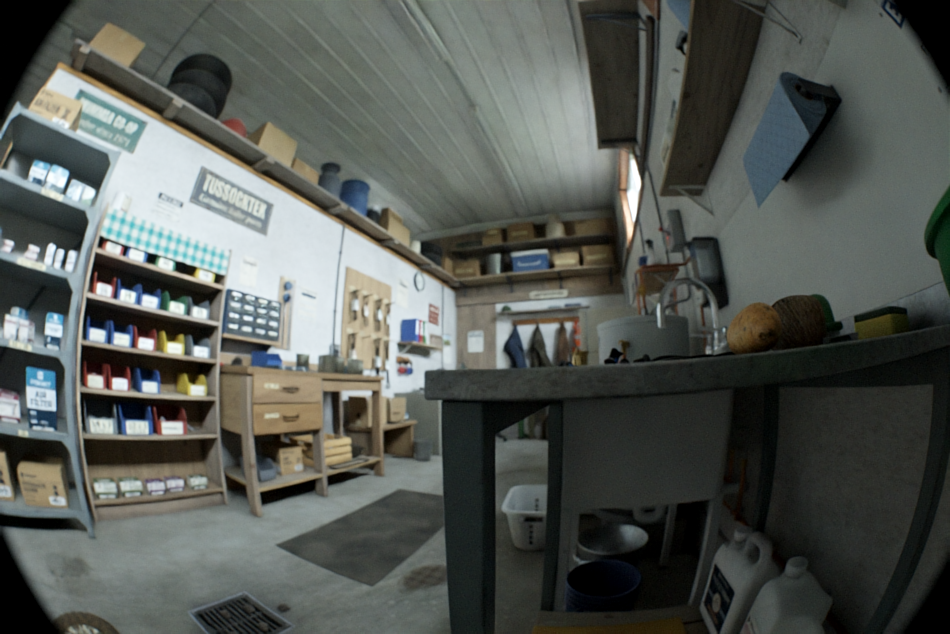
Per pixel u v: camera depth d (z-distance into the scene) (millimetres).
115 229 928
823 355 152
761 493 542
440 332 5439
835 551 266
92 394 885
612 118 2126
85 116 572
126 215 985
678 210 1593
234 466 1839
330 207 3001
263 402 1677
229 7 1243
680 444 686
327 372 2331
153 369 1349
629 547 1092
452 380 239
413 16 1880
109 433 855
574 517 1210
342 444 2498
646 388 197
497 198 5240
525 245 5549
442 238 6349
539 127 3503
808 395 522
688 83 634
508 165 4322
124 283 1154
